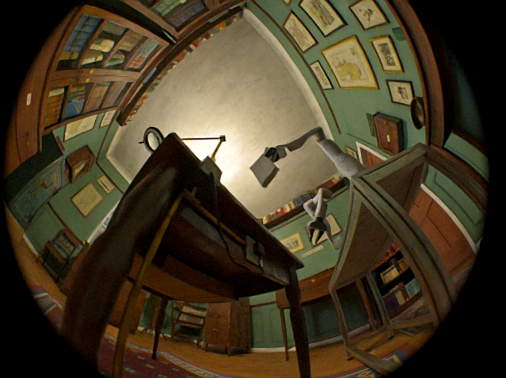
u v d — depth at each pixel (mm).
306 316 1321
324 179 2994
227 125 2393
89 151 1417
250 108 2248
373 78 662
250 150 2641
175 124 2334
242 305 1735
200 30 1240
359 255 519
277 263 504
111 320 592
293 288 470
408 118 546
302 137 930
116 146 2434
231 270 578
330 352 475
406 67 299
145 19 553
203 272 601
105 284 71
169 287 529
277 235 2924
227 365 538
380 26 234
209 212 346
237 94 2120
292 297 439
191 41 1327
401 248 128
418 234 102
